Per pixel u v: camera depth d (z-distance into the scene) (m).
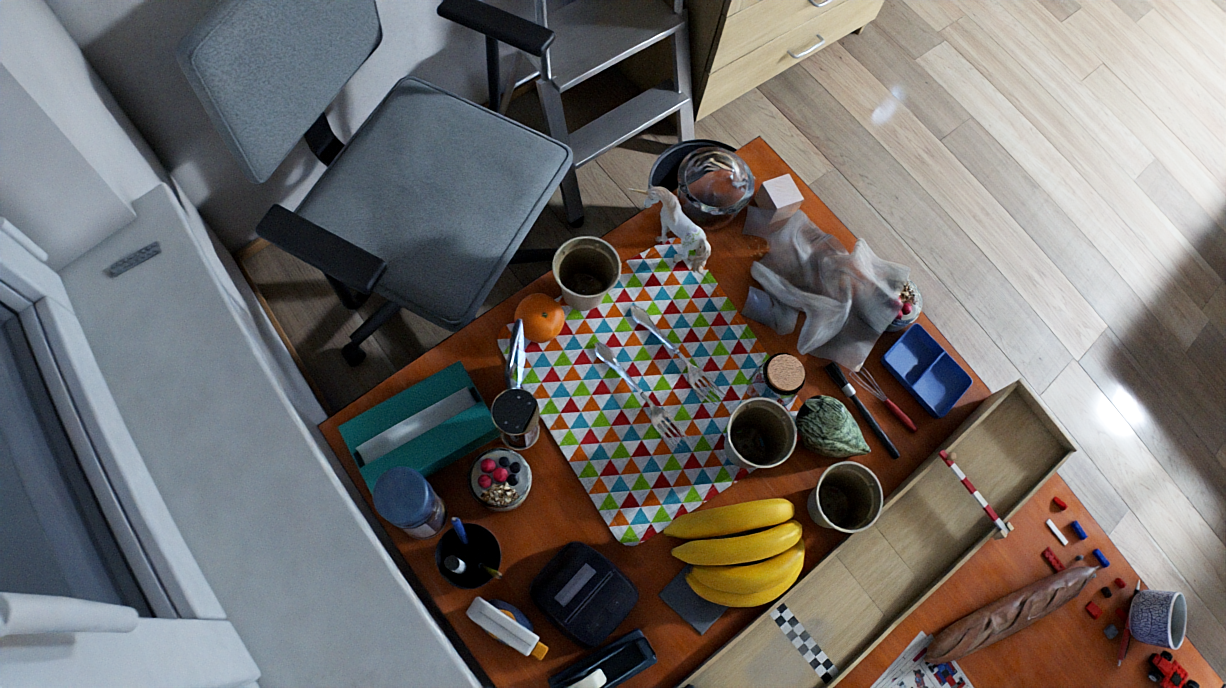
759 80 2.084
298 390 1.439
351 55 1.375
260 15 1.074
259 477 0.716
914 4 2.442
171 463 0.711
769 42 1.916
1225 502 1.849
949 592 0.990
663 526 0.995
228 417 0.735
